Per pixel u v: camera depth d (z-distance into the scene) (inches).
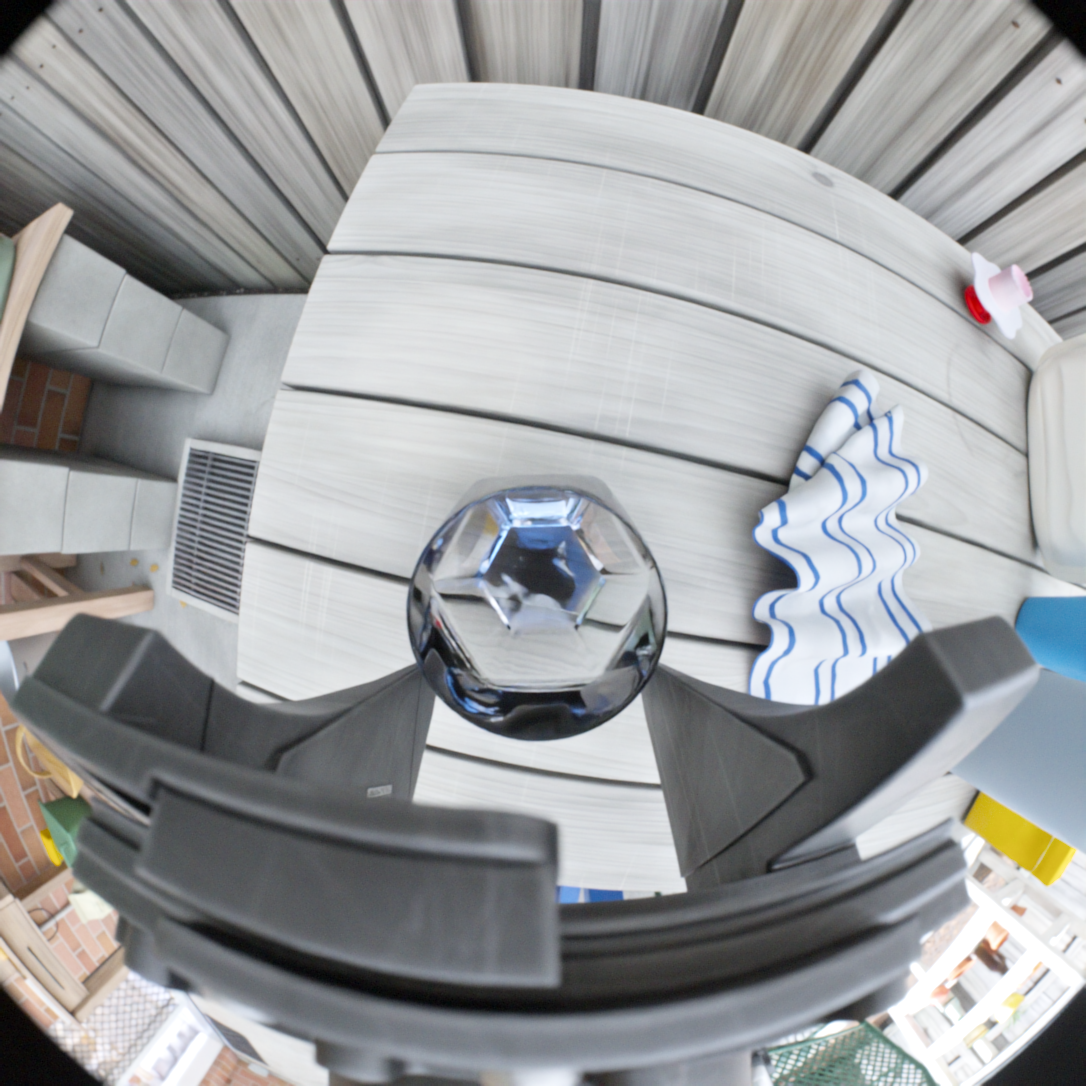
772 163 8.32
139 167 12.55
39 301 10.93
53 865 17.03
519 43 9.12
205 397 30.75
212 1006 30.48
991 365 8.20
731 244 8.32
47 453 21.49
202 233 21.52
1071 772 2.67
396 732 3.93
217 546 28.69
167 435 30.79
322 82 10.50
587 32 8.65
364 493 8.37
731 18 6.50
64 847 15.56
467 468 8.35
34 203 9.93
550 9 7.41
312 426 8.40
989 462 8.19
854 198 8.29
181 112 9.62
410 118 8.44
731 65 8.28
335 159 15.96
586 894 13.55
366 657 8.35
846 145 9.63
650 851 8.25
